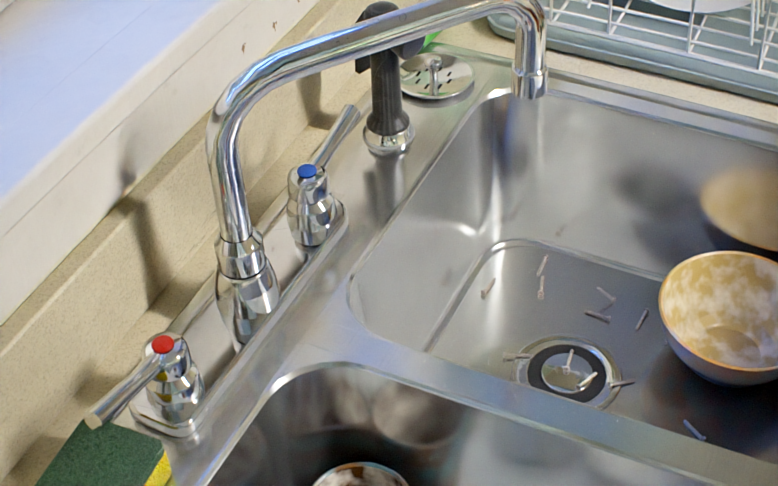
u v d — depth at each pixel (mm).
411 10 688
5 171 627
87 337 774
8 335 701
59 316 737
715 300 1035
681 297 1023
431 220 978
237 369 779
